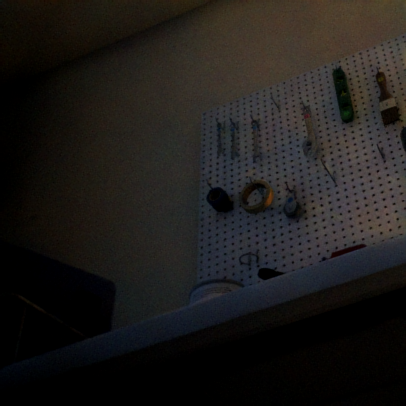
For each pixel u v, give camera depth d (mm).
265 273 748
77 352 682
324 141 1927
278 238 1767
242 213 1870
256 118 2099
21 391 687
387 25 2186
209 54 2456
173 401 792
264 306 633
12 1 2555
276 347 666
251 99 2166
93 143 2377
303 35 2319
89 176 2268
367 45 2160
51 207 2239
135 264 1934
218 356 683
